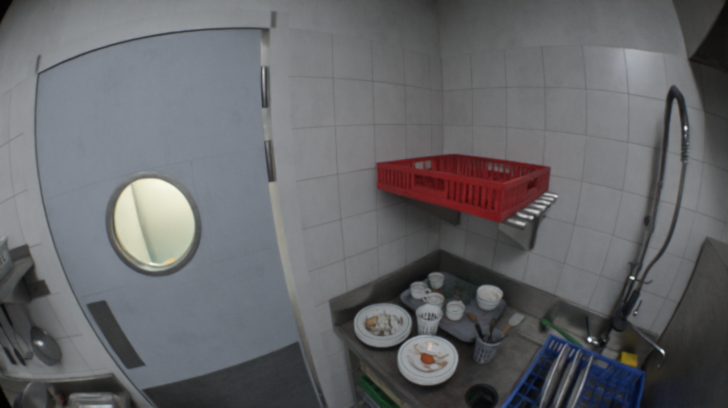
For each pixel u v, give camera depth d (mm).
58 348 275
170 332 636
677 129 369
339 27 794
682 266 393
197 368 709
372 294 1157
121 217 1055
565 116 752
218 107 633
